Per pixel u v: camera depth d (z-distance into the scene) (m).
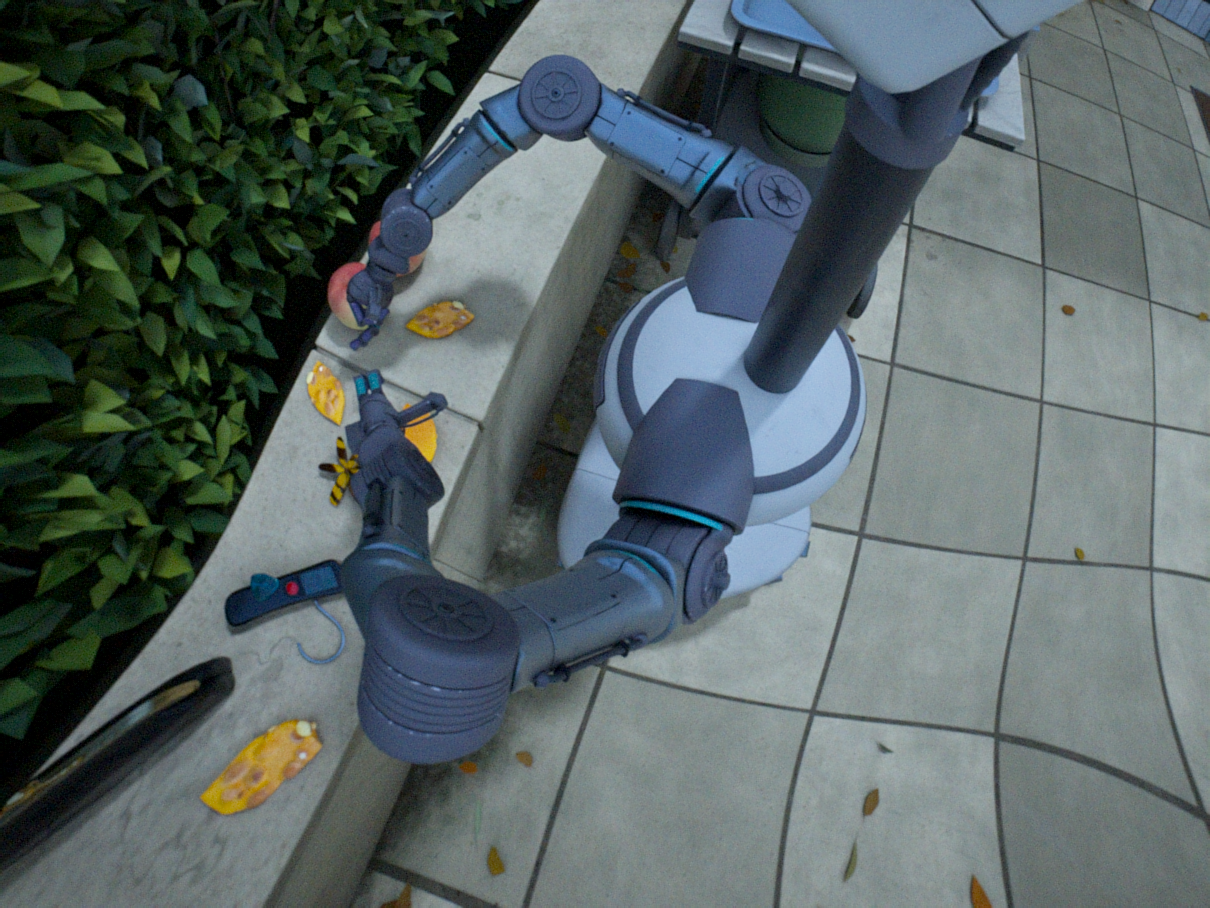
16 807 0.413
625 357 0.584
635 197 1.630
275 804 0.476
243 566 0.582
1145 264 1.796
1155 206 1.957
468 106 1.071
